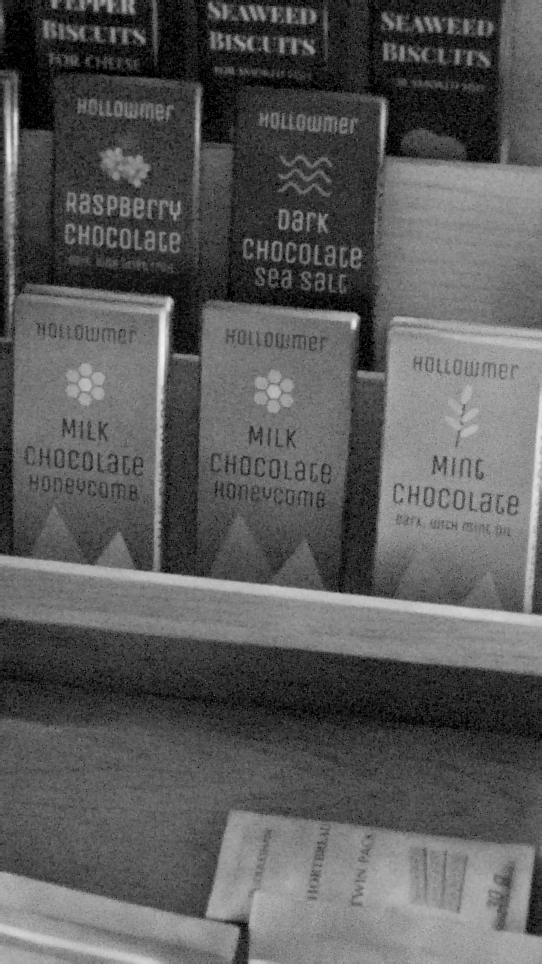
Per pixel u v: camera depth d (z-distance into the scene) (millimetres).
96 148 1127
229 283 1134
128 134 1121
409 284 1136
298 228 1117
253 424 1098
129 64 1127
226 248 1148
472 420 1062
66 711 1014
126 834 971
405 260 1130
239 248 1127
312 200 1111
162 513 1116
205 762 992
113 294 1096
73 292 1100
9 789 990
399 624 1071
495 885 925
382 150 1097
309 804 974
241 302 1135
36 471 1117
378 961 794
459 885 921
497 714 981
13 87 1122
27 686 1025
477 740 989
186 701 1013
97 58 1130
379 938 803
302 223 1115
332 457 1095
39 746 1003
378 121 1092
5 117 1120
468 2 1077
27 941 836
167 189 1125
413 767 982
